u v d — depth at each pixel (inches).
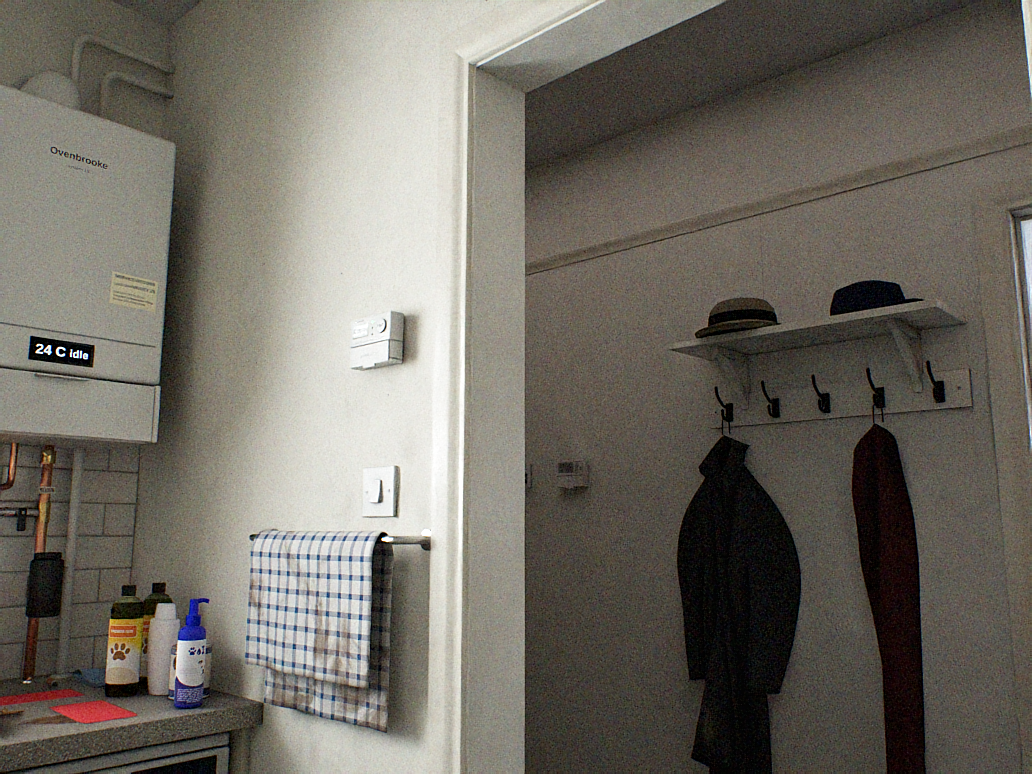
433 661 51.58
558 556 114.92
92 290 71.20
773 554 93.59
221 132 80.36
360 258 62.79
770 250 99.05
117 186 73.68
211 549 72.41
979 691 79.23
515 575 54.14
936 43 88.98
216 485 73.12
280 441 67.15
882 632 81.73
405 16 62.58
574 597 112.28
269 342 70.04
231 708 62.46
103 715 59.47
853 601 87.94
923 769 79.96
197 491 75.25
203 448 75.44
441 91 57.61
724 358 95.13
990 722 78.34
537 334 122.36
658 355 107.86
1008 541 78.50
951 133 86.88
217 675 69.35
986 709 78.68
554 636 113.76
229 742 65.60
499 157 57.34
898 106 90.90
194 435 76.86
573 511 114.10
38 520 74.47
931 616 82.77
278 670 58.25
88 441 72.46
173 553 76.89
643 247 111.46
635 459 108.34
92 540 79.75
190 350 79.35
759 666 89.62
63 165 70.57
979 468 81.46
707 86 103.37
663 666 102.07
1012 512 78.56
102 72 85.35
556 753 111.25
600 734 106.98
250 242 74.14
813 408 92.59
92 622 78.96
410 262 58.75
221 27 83.02
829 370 92.58
